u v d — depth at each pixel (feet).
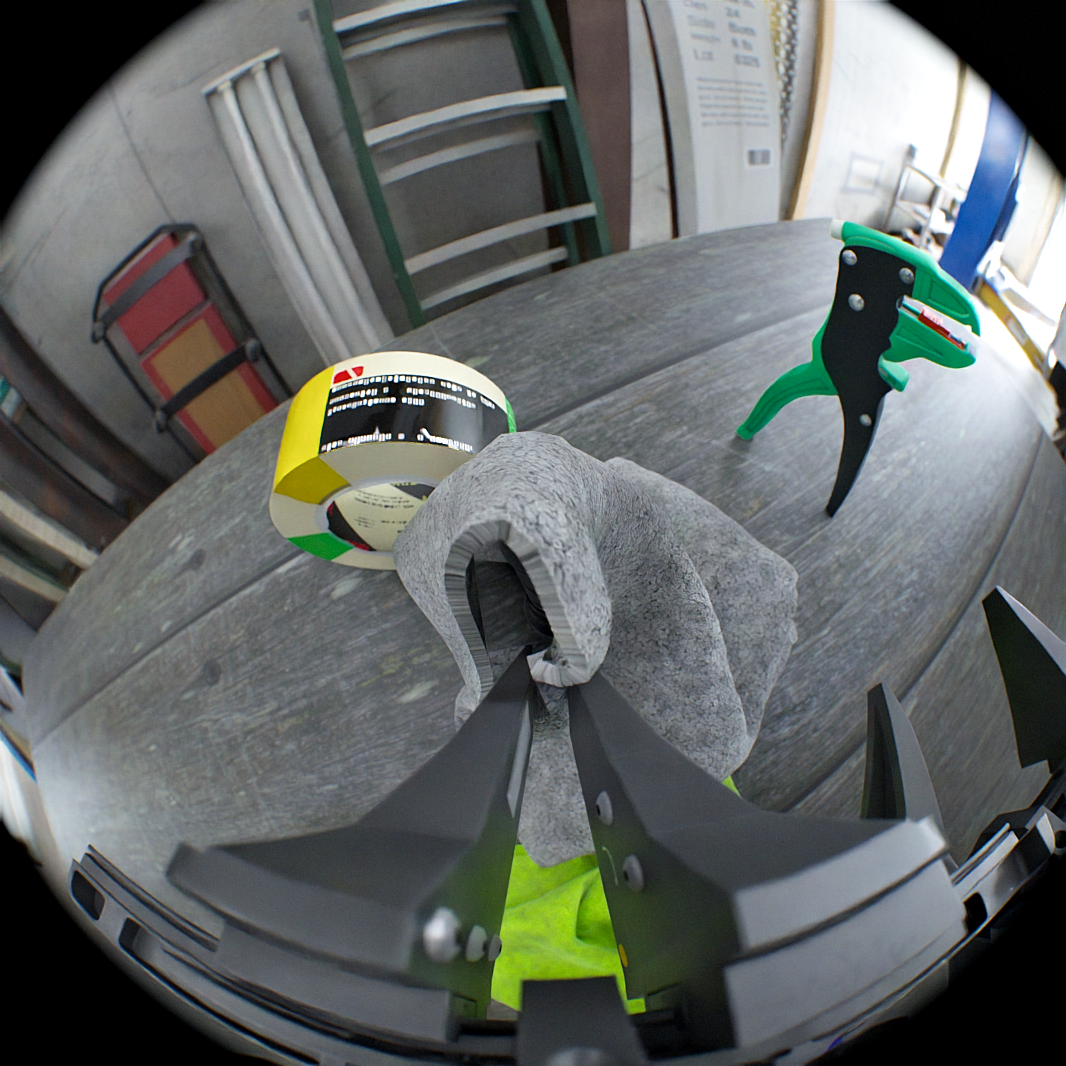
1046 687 0.166
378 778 0.634
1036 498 0.684
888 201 4.798
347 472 0.481
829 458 0.823
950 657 0.586
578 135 2.041
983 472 0.754
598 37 1.474
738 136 1.677
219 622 0.790
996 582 0.624
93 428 2.302
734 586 0.617
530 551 0.214
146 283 1.907
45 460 1.439
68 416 1.975
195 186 1.691
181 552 0.889
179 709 0.696
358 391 0.477
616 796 0.174
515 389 0.978
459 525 0.248
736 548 0.641
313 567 0.828
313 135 1.964
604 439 0.892
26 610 2.904
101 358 2.164
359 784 0.629
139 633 0.791
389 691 0.705
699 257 1.190
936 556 0.687
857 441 0.590
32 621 3.133
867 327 0.442
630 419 0.909
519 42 1.580
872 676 0.613
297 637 0.763
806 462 0.824
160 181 1.408
